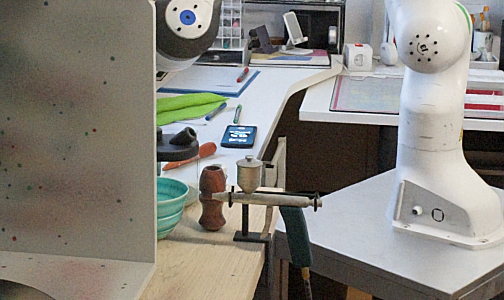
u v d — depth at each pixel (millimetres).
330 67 2835
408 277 1464
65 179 1241
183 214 1444
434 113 1611
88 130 1223
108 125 1217
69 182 1241
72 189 1243
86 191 1240
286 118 3319
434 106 1613
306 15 3031
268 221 1290
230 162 1982
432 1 1554
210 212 1371
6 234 1271
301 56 2896
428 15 1534
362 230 1643
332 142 3309
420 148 1630
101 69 1203
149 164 1218
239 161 1284
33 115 1231
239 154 2035
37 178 1248
